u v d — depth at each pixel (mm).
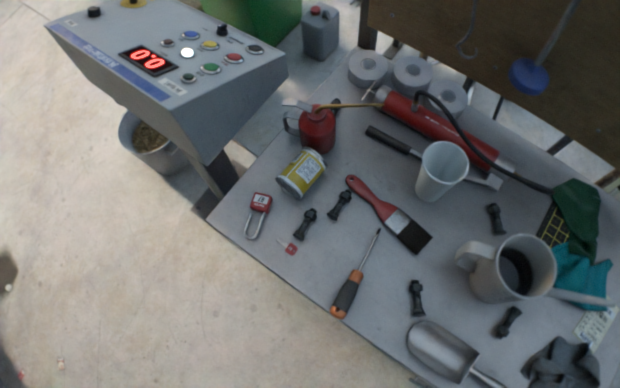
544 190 675
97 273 1616
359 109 886
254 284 1574
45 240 1686
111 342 1498
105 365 1461
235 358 1464
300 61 2008
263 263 759
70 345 1494
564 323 680
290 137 865
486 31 652
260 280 1579
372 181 815
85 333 1514
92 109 1965
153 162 1601
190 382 1432
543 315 690
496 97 1875
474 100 1871
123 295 1575
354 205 797
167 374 1445
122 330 1517
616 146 640
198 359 1466
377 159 834
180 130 708
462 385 653
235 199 814
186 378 1438
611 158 671
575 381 627
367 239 768
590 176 1686
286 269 752
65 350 1486
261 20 1776
